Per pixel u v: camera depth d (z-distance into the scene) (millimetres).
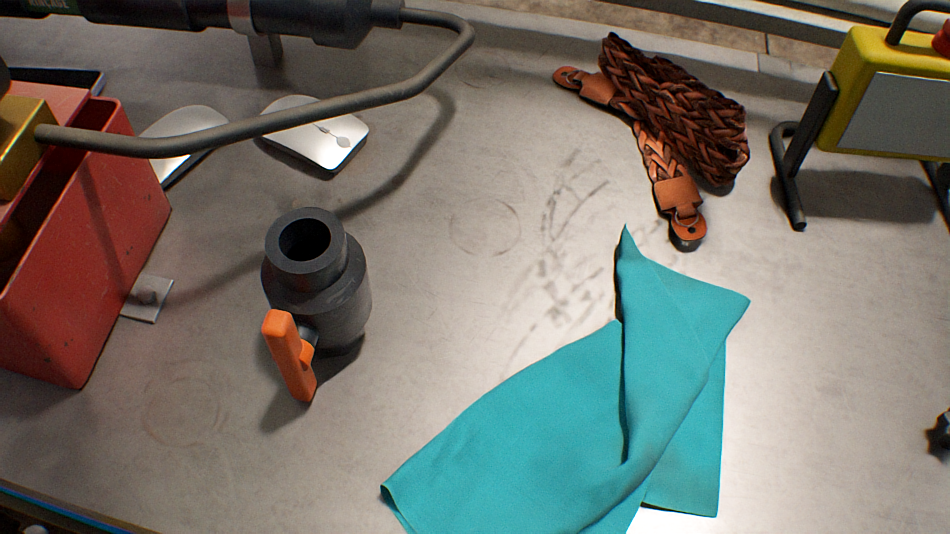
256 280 575
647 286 558
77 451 491
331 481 486
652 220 613
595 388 520
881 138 562
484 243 597
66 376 496
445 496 477
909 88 514
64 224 462
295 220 468
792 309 566
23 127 442
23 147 445
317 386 525
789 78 727
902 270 588
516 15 774
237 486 482
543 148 657
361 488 484
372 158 647
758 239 604
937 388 525
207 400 517
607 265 587
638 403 486
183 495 477
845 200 631
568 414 511
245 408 514
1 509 1304
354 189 627
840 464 493
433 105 685
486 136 664
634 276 561
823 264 591
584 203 622
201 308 560
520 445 498
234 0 629
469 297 569
